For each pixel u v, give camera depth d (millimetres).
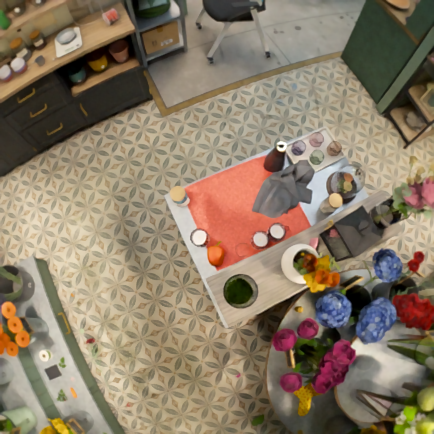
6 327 1534
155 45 2375
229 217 1469
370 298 1526
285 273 1126
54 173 2301
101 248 2177
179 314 2086
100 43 1591
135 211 2239
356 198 1502
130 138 2366
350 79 2528
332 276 936
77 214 2230
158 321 2073
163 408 1935
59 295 2097
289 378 1288
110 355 2013
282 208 1446
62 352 1801
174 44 2466
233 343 2046
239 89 2472
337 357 1322
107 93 2089
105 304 2092
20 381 1529
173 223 2222
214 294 1241
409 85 1948
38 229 2201
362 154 2360
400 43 1790
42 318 1846
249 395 1964
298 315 1801
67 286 2113
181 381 1983
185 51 2545
